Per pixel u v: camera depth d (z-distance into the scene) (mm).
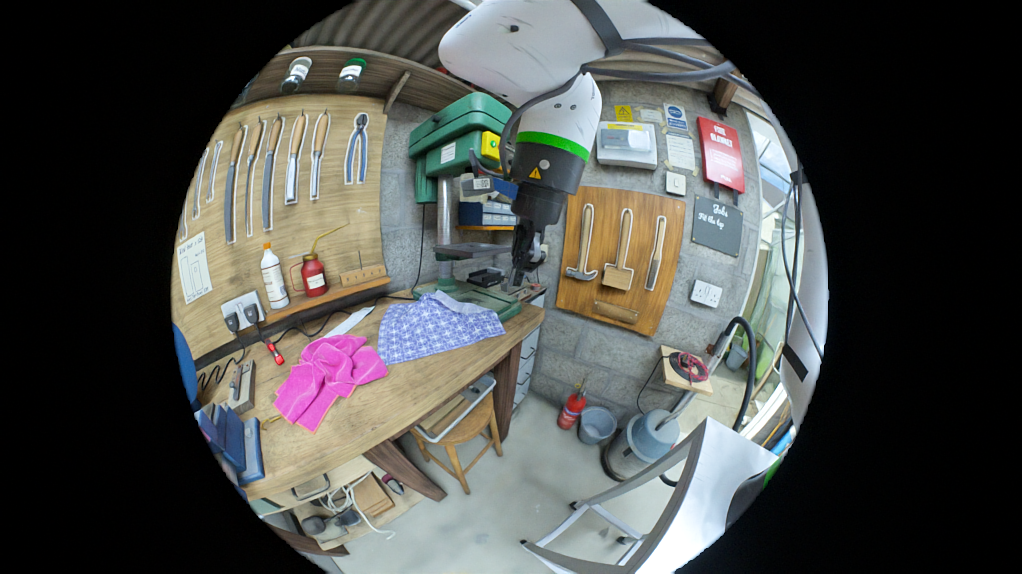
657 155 447
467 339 413
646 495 388
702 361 490
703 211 399
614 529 272
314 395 184
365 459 212
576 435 890
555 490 574
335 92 194
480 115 298
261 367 177
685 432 655
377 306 543
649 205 534
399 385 272
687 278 525
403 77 249
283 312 254
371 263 528
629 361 776
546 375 1138
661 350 621
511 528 389
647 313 653
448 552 235
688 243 489
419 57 290
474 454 791
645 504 338
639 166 504
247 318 177
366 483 350
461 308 457
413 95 375
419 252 732
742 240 298
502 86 96
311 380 215
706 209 386
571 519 327
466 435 412
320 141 233
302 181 260
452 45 51
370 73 189
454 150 380
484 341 416
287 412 134
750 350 216
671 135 361
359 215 447
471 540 317
